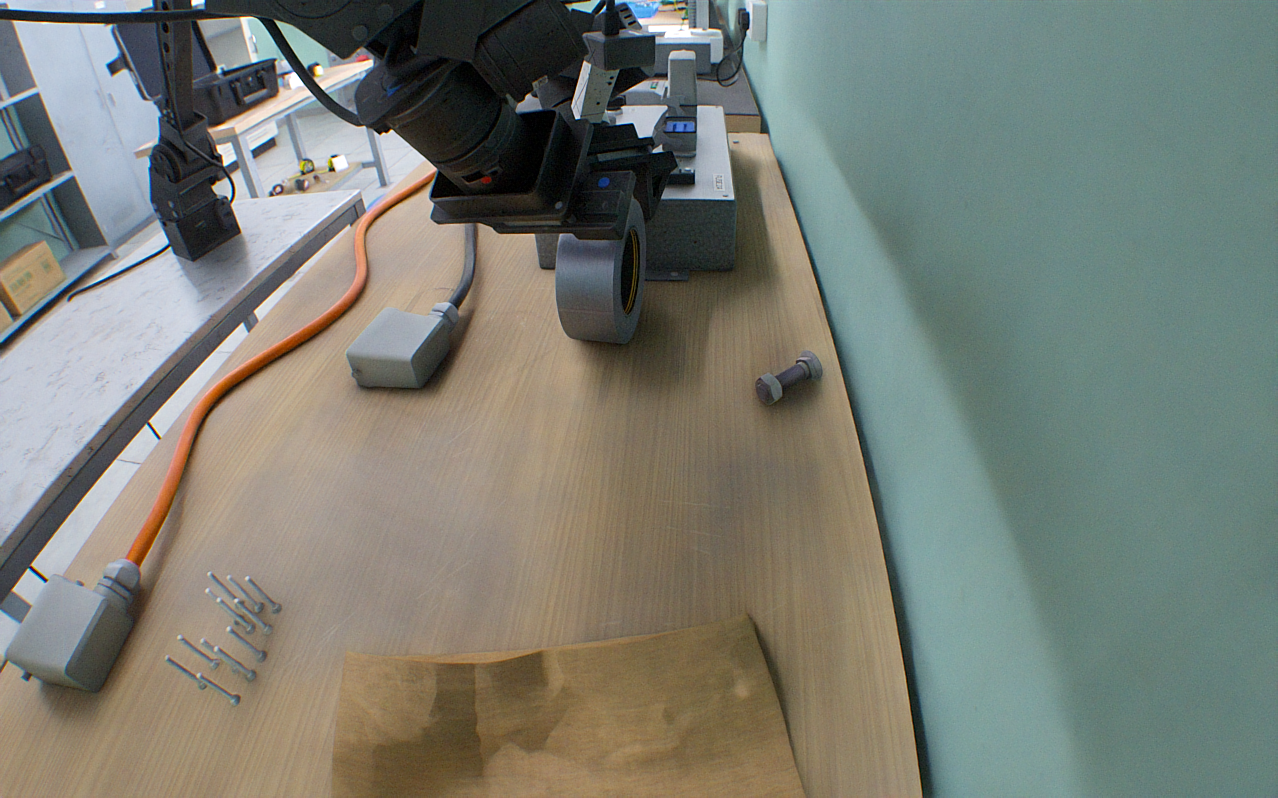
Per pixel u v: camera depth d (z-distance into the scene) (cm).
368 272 65.7
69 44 223.6
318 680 28.2
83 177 256.4
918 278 35.6
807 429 43.3
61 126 232.5
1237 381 10.6
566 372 49.5
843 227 55.8
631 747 25.2
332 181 278.0
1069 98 17.6
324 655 29.5
